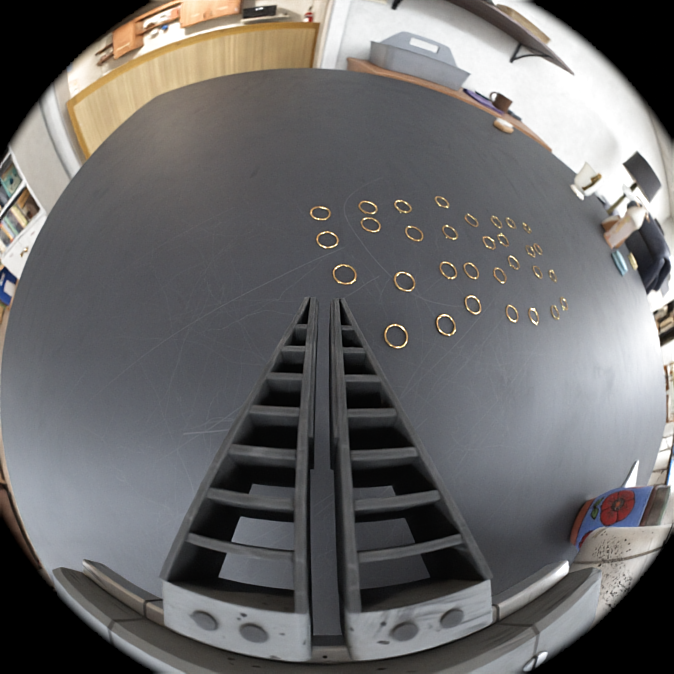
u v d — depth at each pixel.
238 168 0.178
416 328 0.151
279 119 0.220
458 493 0.121
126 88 0.297
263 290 0.143
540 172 0.342
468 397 0.142
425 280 0.164
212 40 0.356
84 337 0.111
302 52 0.721
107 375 0.109
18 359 0.077
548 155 0.493
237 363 0.128
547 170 0.377
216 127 0.205
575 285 0.212
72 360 0.103
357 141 0.217
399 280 0.160
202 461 0.107
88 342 0.111
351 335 0.079
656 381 0.255
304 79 0.312
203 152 0.184
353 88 0.309
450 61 0.437
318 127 0.220
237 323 0.135
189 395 0.117
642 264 0.495
